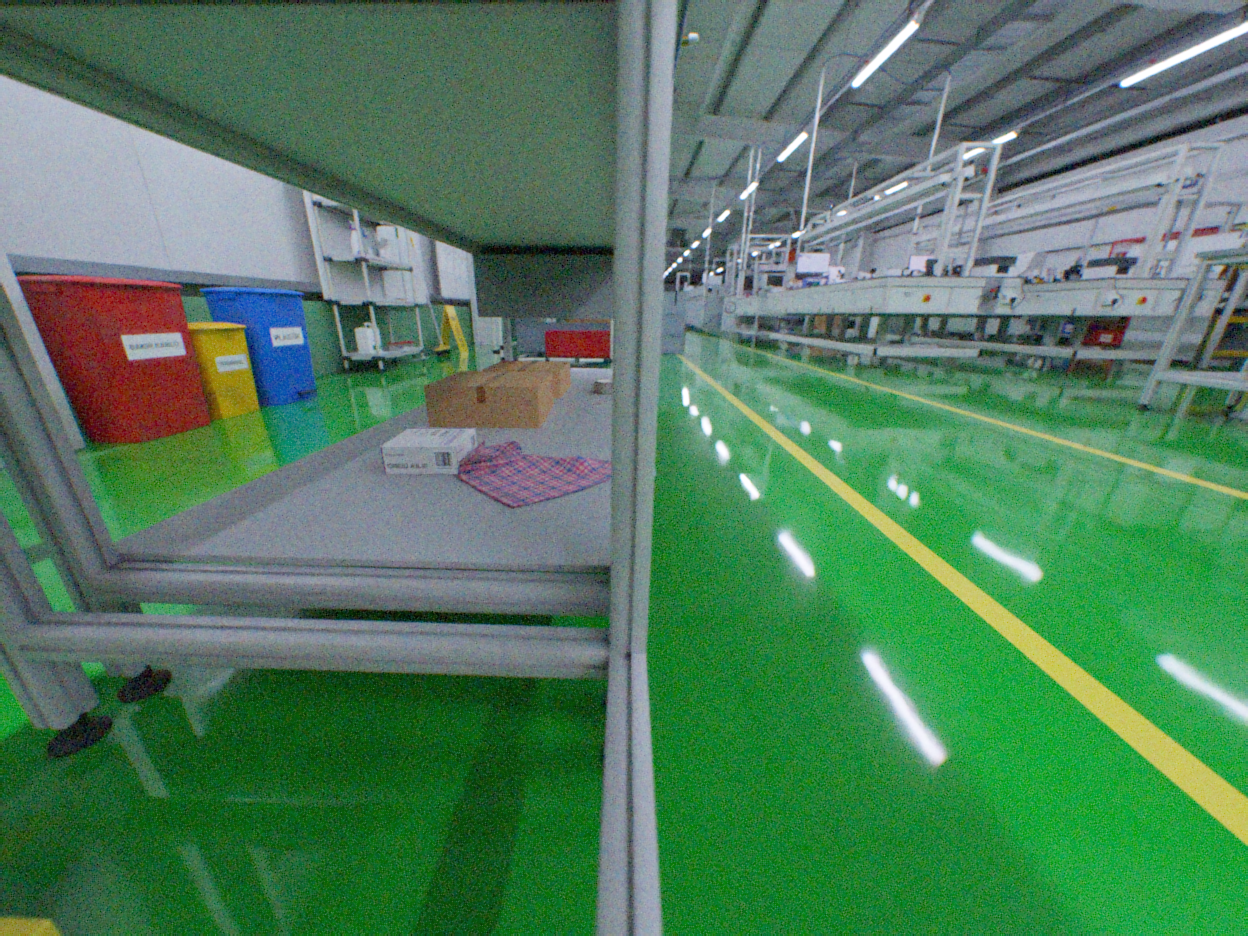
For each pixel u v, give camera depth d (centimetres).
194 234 264.0
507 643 47.5
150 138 238.7
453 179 99.5
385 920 39.7
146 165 237.0
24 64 48.3
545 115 66.6
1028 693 64.4
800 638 74.8
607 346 373.9
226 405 217.9
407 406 251.7
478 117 67.5
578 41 48.3
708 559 98.6
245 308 228.9
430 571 57.0
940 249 409.0
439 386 118.7
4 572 47.9
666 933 39.0
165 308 184.3
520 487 80.3
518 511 71.7
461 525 66.8
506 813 48.2
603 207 124.4
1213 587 90.5
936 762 54.3
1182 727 59.3
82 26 46.7
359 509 71.7
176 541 61.3
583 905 40.8
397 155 84.5
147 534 63.0
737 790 50.8
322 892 41.5
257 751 54.7
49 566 93.0
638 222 33.1
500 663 48.0
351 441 108.7
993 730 58.6
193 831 46.2
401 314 485.7
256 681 64.9
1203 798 50.5
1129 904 41.3
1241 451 184.4
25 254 190.2
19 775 51.5
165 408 186.3
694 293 1492.5
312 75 55.9
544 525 67.1
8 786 50.3
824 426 217.6
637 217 32.9
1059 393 320.8
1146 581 92.3
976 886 42.5
